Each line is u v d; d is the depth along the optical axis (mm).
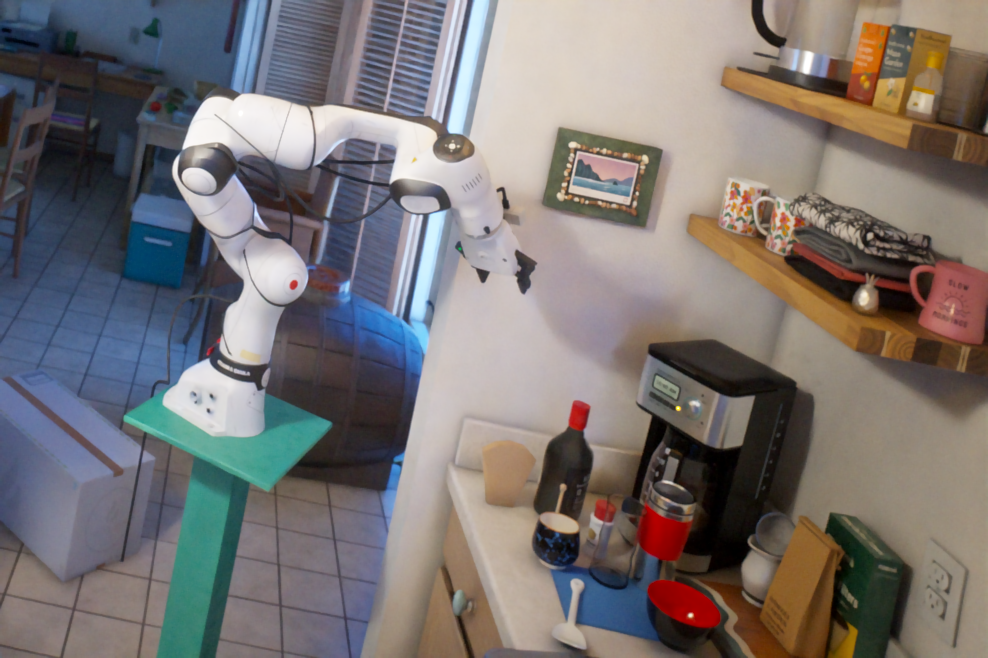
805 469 1919
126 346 4581
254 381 2070
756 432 1865
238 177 5187
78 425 3214
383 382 3664
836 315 1539
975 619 1492
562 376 2120
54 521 2973
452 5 4792
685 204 2083
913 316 1592
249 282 2032
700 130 2069
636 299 2103
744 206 1960
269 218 4683
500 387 2123
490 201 1775
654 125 2069
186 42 7599
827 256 1666
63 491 2952
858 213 1749
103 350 4493
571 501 1950
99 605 2865
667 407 1901
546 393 2123
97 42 7606
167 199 5671
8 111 5859
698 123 2068
